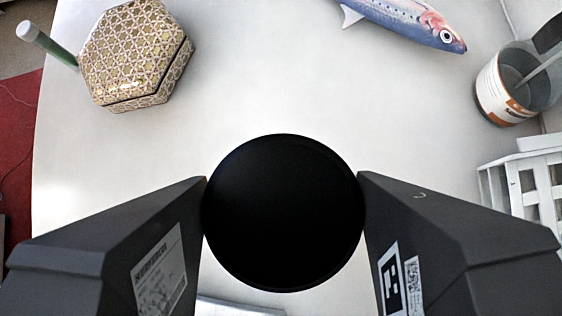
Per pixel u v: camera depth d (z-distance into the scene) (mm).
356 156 293
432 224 67
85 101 334
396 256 89
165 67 290
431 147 287
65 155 324
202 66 324
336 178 126
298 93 308
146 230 74
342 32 316
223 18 333
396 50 307
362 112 299
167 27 277
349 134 297
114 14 287
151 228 77
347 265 276
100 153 319
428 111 293
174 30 282
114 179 312
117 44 278
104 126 324
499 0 307
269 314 258
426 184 282
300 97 308
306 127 302
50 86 346
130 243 64
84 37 353
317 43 316
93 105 331
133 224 71
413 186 105
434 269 64
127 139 318
